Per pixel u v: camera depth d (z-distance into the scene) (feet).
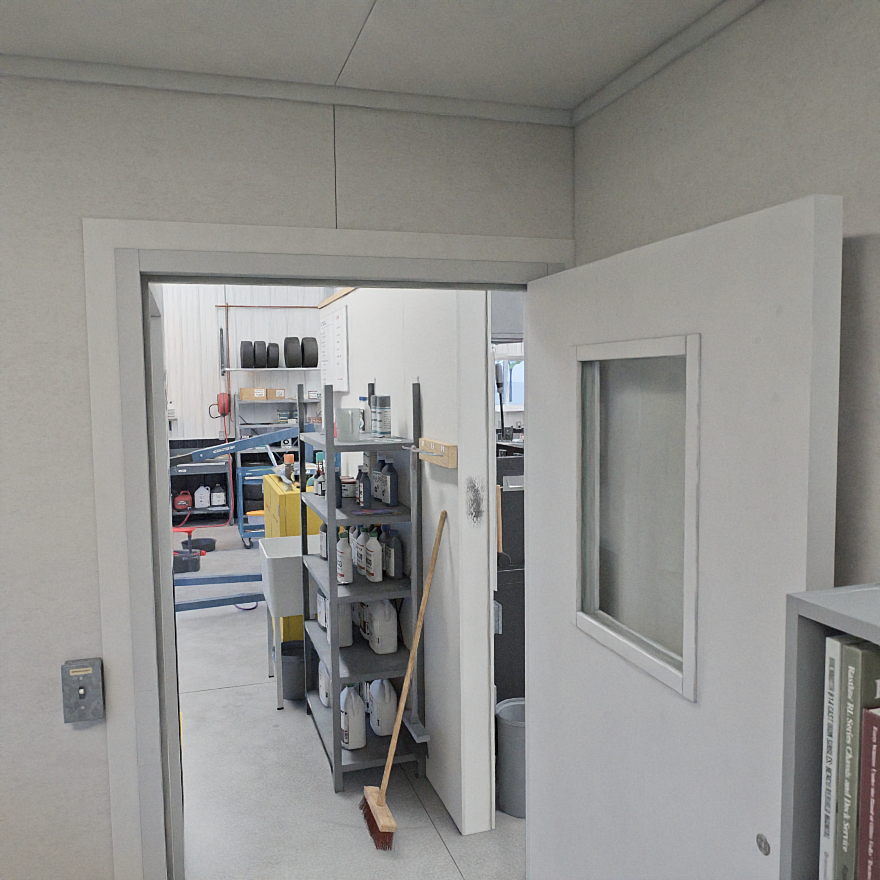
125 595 5.269
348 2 4.232
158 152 5.161
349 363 16.136
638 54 4.968
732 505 3.709
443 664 10.672
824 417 3.235
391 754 10.264
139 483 5.229
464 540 9.928
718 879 3.907
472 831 10.243
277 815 10.734
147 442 5.356
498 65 5.118
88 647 5.239
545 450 5.737
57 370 5.067
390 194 5.650
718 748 3.875
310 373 34.986
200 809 10.907
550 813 5.874
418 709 11.605
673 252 4.099
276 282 5.580
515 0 4.236
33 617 5.123
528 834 6.774
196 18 4.390
